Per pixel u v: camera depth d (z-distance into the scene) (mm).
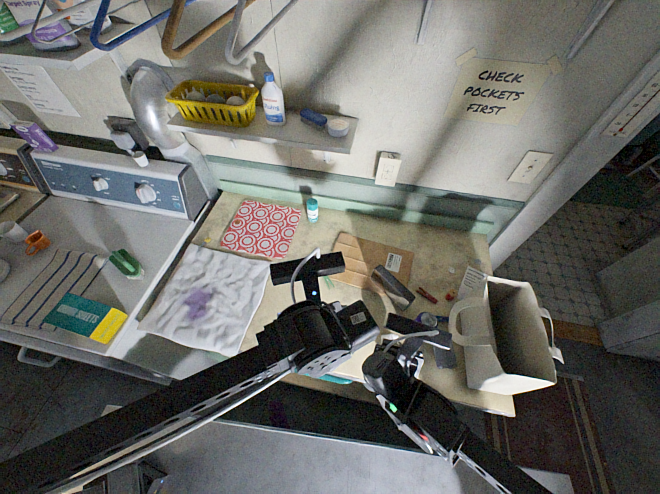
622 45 568
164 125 878
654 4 513
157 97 833
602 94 644
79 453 251
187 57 782
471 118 750
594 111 676
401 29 626
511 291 798
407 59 671
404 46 651
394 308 900
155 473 633
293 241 1055
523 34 588
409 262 999
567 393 1549
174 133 926
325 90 775
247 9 658
